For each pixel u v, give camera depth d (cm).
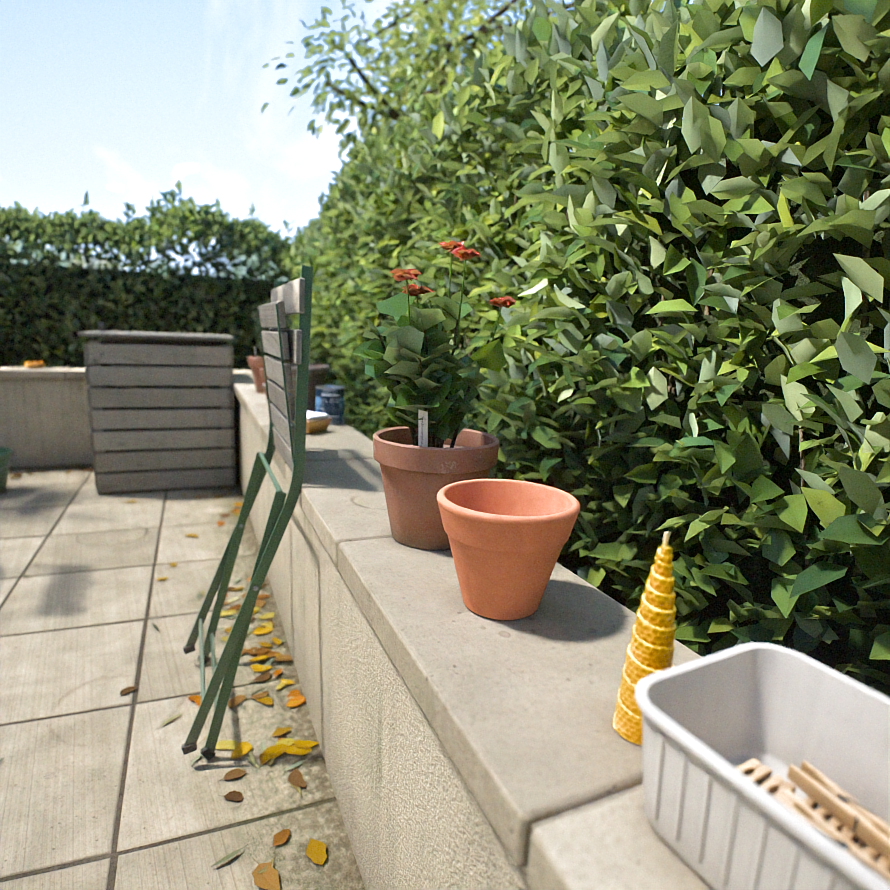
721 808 27.8
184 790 100.6
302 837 92.8
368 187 203.0
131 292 353.4
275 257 388.3
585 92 103.7
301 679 132.5
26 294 342.0
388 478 75.9
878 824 29.6
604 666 50.8
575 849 31.9
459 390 80.4
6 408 303.5
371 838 79.3
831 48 58.1
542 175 115.9
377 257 204.6
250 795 100.7
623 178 87.4
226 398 285.4
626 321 88.4
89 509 249.1
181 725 117.6
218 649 147.2
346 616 87.8
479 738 40.8
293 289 102.0
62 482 288.2
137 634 151.6
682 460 88.1
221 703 107.3
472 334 145.9
